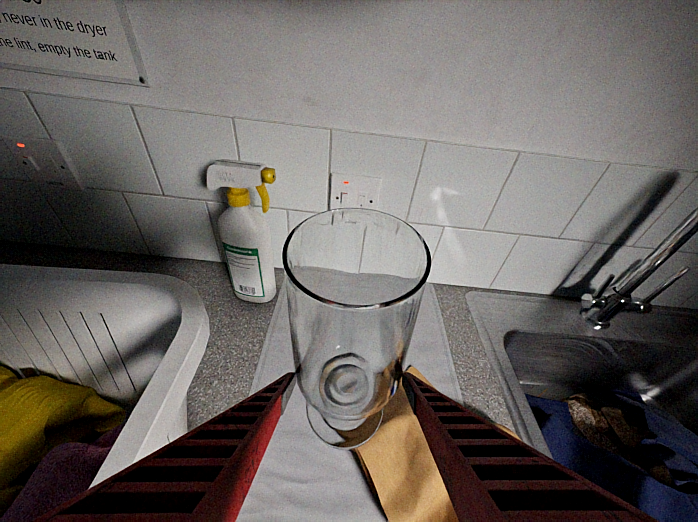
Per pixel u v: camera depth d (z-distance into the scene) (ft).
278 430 1.205
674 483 1.431
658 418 1.686
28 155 1.505
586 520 0.204
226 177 1.264
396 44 1.200
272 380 1.370
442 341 1.655
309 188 1.604
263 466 1.103
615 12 1.117
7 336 1.002
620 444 1.747
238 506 0.269
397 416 1.138
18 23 1.189
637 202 1.595
